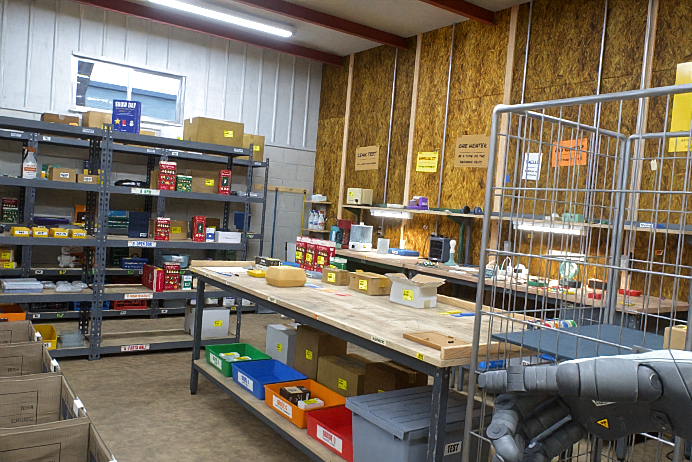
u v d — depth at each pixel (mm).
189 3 5450
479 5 5104
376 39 6016
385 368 3088
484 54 5311
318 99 7619
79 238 4410
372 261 5342
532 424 513
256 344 5383
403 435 2115
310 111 7564
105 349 4539
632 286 4090
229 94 6917
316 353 3594
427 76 5931
